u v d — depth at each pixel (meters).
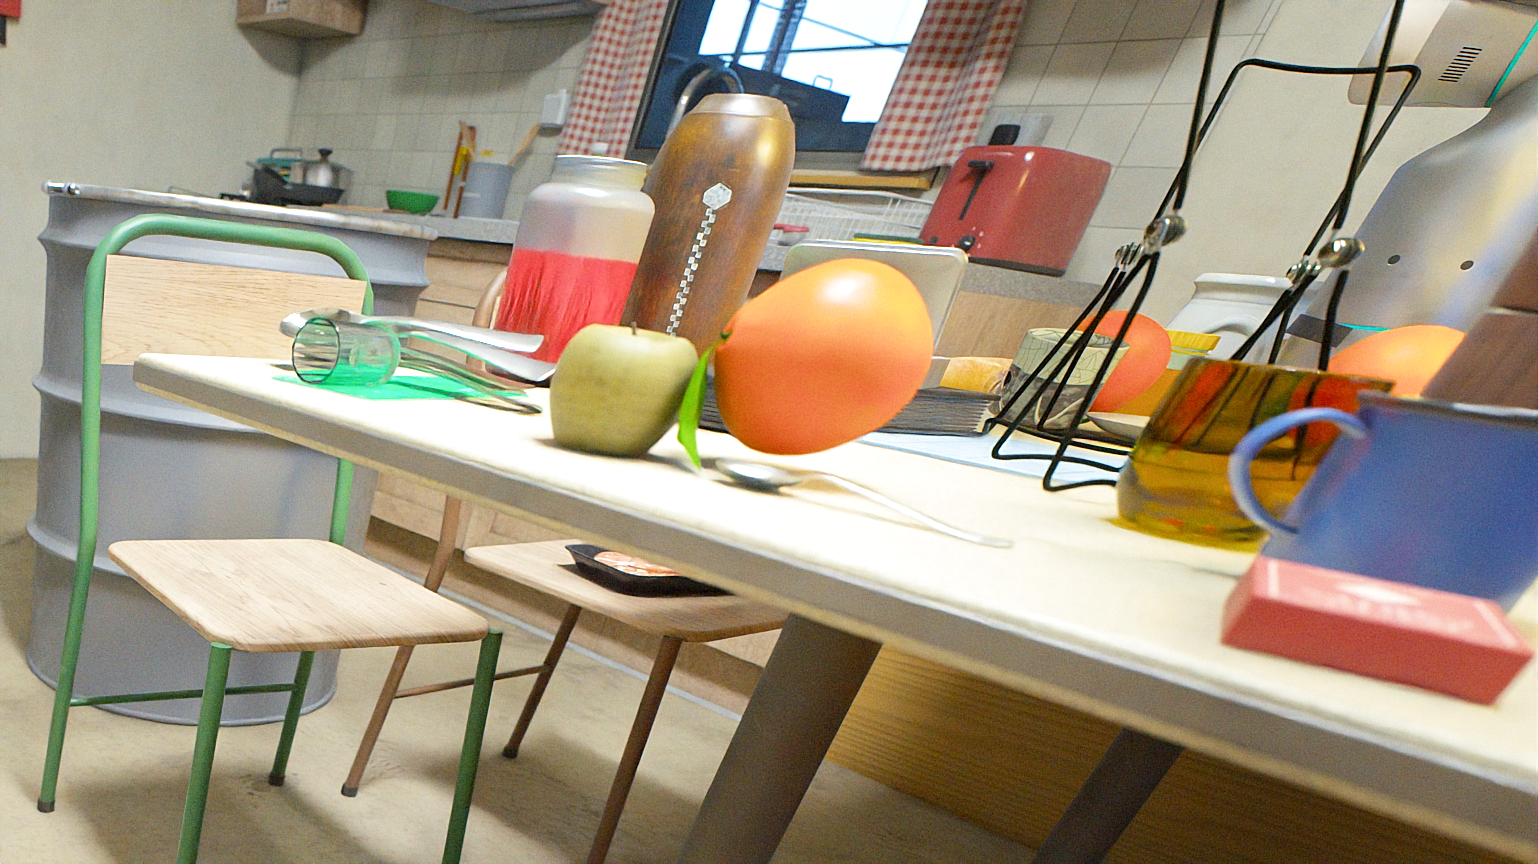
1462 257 0.931
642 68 2.596
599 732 2.126
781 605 0.441
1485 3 0.881
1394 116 0.774
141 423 1.675
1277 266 1.819
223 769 1.804
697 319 0.901
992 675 0.383
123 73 3.342
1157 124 1.899
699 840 0.863
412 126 3.258
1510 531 0.405
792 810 0.825
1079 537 0.514
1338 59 1.716
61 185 1.580
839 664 0.753
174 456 1.692
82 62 3.269
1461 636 0.323
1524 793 0.284
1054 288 1.865
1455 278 0.938
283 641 1.093
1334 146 1.738
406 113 3.267
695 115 0.854
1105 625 0.365
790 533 0.449
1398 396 0.453
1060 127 2.009
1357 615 0.335
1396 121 1.680
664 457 0.604
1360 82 0.952
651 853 1.700
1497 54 0.889
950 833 1.882
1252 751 0.328
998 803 1.888
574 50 2.776
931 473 0.664
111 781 1.723
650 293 0.904
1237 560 0.504
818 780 2.028
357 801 1.752
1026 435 0.958
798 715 0.779
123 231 1.199
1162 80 1.883
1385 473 0.421
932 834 1.870
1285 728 0.320
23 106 3.253
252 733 1.946
